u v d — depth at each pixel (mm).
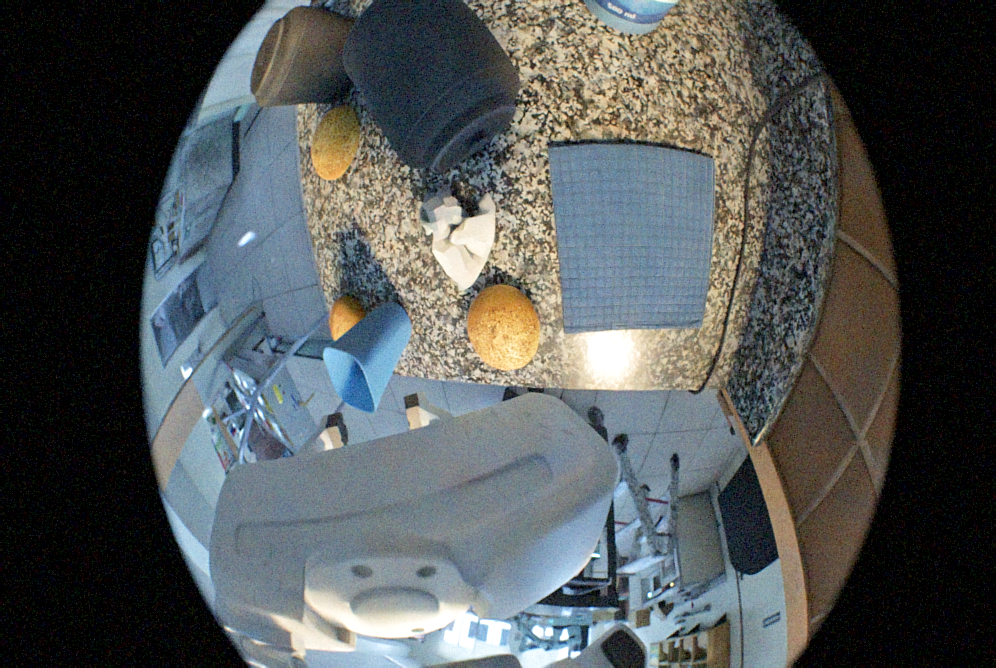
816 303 93
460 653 3699
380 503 69
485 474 87
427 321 274
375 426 2139
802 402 116
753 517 169
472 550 54
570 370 275
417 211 215
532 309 232
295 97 92
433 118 98
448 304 259
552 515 61
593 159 167
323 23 54
